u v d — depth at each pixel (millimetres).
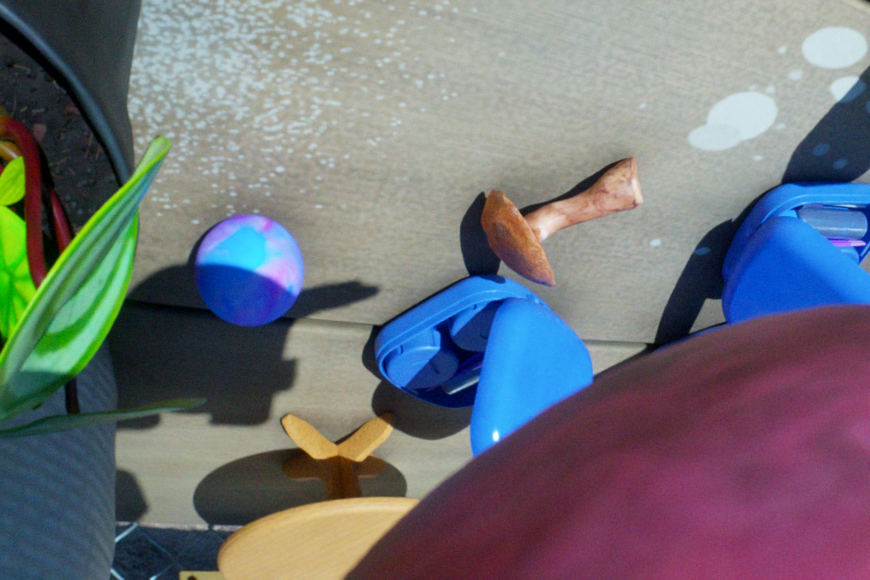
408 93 223
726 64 260
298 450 339
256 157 217
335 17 196
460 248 279
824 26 262
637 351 375
